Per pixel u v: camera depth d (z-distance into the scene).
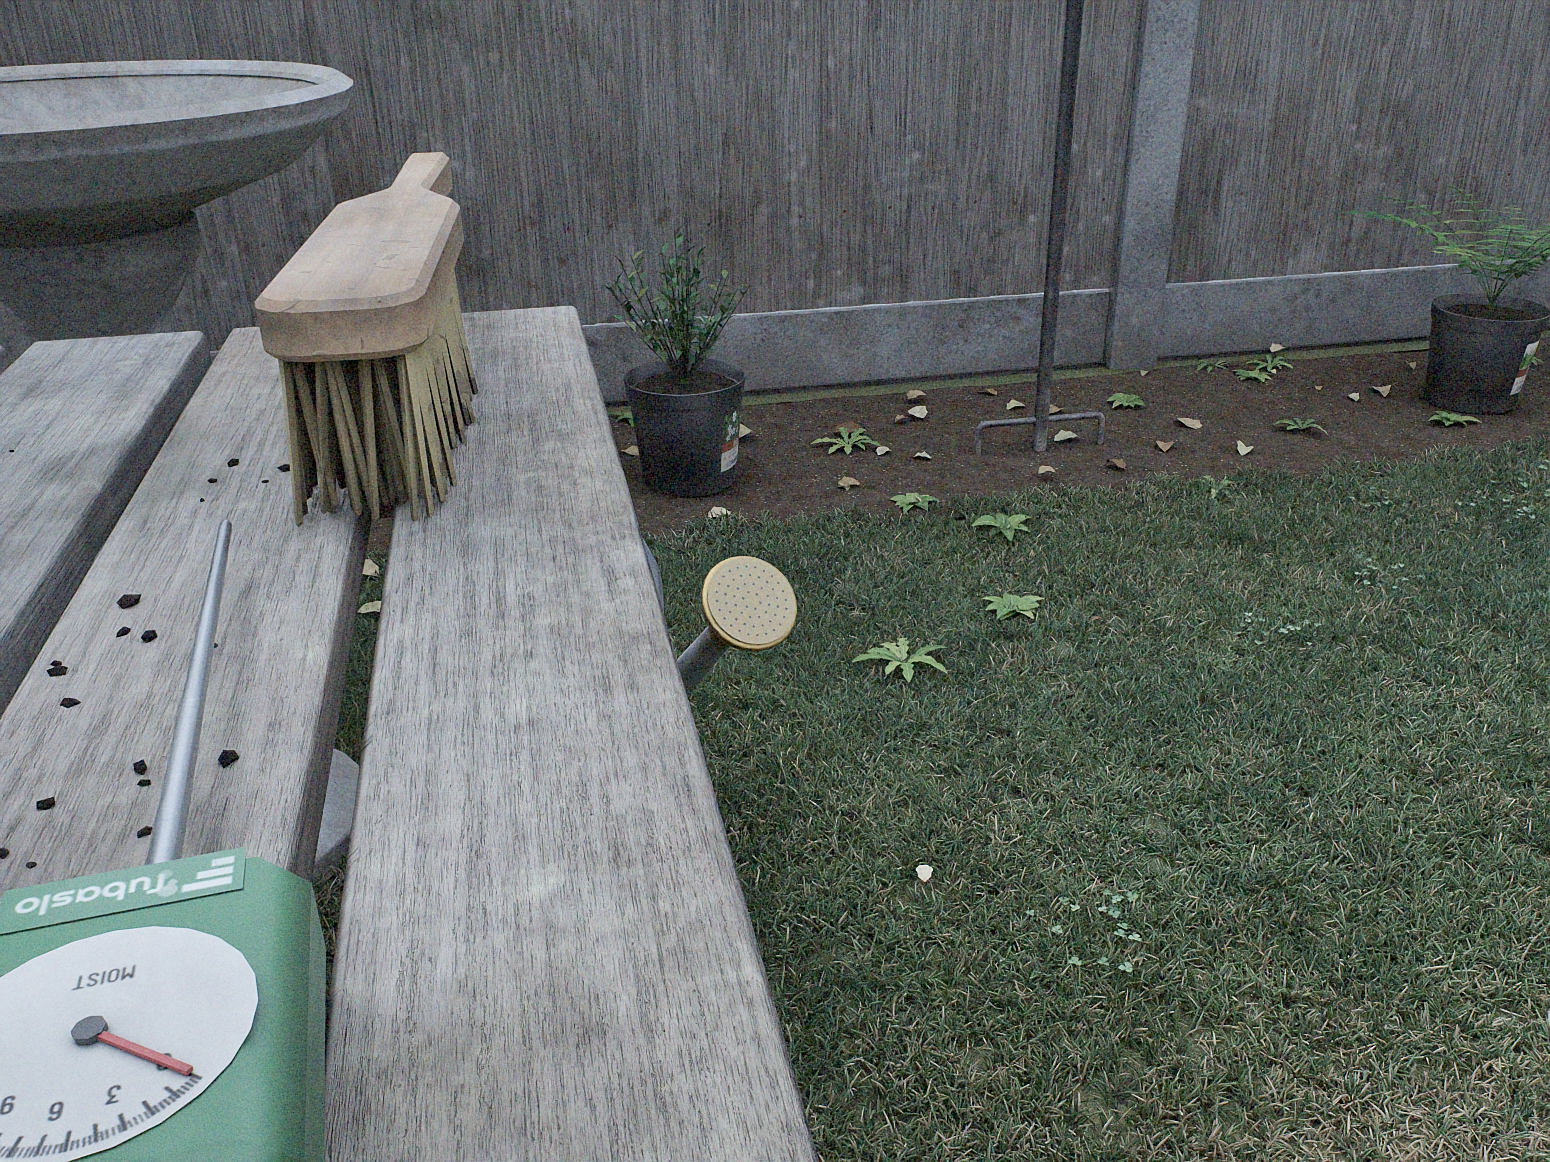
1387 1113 0.968
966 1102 0.987
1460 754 1.354
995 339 2.559
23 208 0.859
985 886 1.203
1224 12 2.365
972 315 2.527
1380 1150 0.926
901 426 2.334
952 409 2.412
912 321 2.508
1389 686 1.496
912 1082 0.995
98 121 0.819
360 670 1.565
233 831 0.295
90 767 0.319
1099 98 2.389
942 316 2.516
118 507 0.499
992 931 1.160
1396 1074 1.009
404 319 0.419
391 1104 0.226
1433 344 2.352
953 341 2.543
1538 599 1.680
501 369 0.602
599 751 0.321
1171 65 2.361
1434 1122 0.965
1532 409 2.369
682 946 0.259
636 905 0.270
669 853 0.285
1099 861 1.216
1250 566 1.787
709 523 1.960
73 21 2.010
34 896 0.227
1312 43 2.422
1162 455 2.173
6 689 0.378
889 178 2.374
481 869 0.282
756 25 2.213
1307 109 2.475
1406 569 1.755
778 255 2.397
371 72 2.129
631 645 0.369
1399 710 1.460
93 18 2.017
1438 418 2.300
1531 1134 0.942
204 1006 0.203
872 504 2.004
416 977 0.253
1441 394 2.356
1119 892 1.195
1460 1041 1.027
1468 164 2.597
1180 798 1.318
